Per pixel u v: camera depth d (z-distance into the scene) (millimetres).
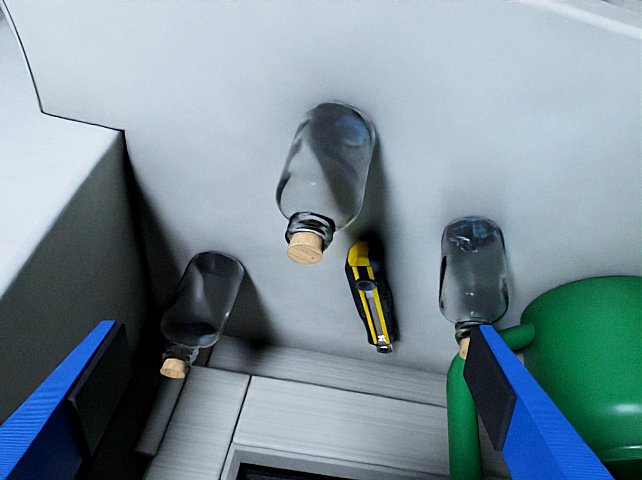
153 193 340
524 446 114
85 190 279
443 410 481
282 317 457
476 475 307
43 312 267
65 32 249
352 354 505
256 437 424
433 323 445
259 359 491
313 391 461
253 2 231
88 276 314
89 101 283
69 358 117
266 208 343
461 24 233
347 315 446
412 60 249
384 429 455
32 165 271
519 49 240
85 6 238
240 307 449
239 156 308
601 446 314
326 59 252
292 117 282
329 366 504
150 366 461
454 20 231
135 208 364
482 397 136
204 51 253
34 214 252
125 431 422
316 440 434
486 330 144
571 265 366
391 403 472
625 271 367
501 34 235
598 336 341
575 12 225
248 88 269
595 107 262
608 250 350
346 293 418
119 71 266
